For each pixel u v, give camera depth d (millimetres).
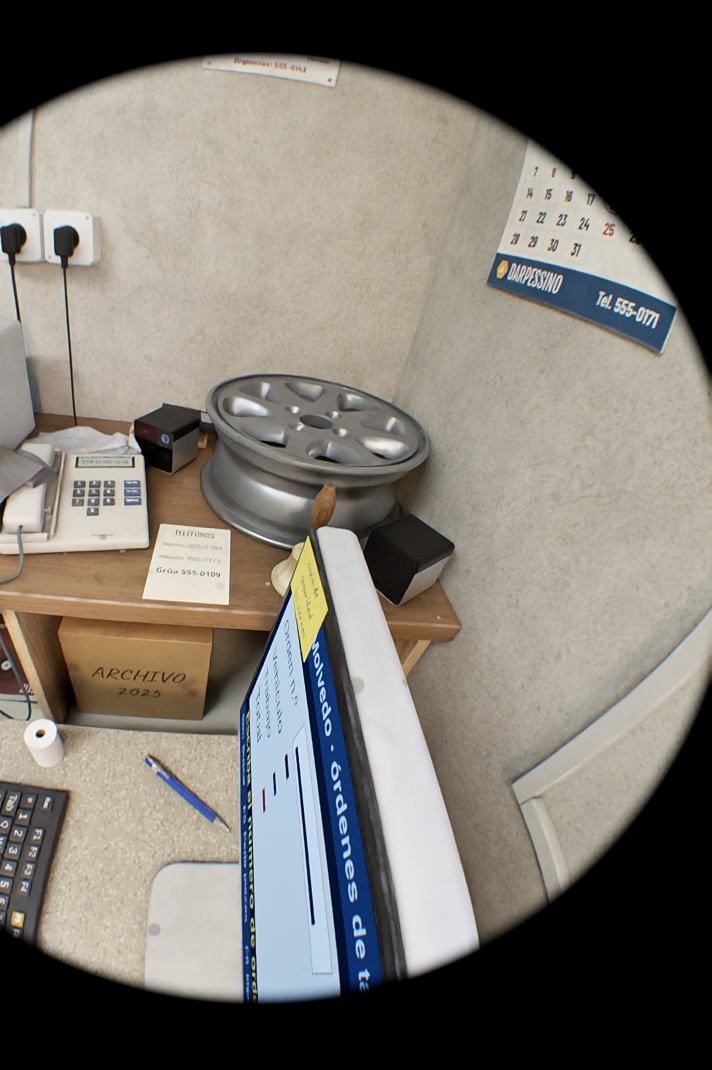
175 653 687
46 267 684
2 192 599
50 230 613
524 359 476
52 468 597
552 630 403
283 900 225
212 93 533
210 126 566
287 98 541
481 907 415
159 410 736
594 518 366
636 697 284
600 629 346
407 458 588
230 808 486
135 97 528
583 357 385
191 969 338
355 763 177
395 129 569
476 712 506
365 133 575
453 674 567
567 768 338
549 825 350
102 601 487
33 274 689
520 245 471
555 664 393
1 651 838
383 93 531
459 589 578
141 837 444
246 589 536
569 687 371
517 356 489
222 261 697
